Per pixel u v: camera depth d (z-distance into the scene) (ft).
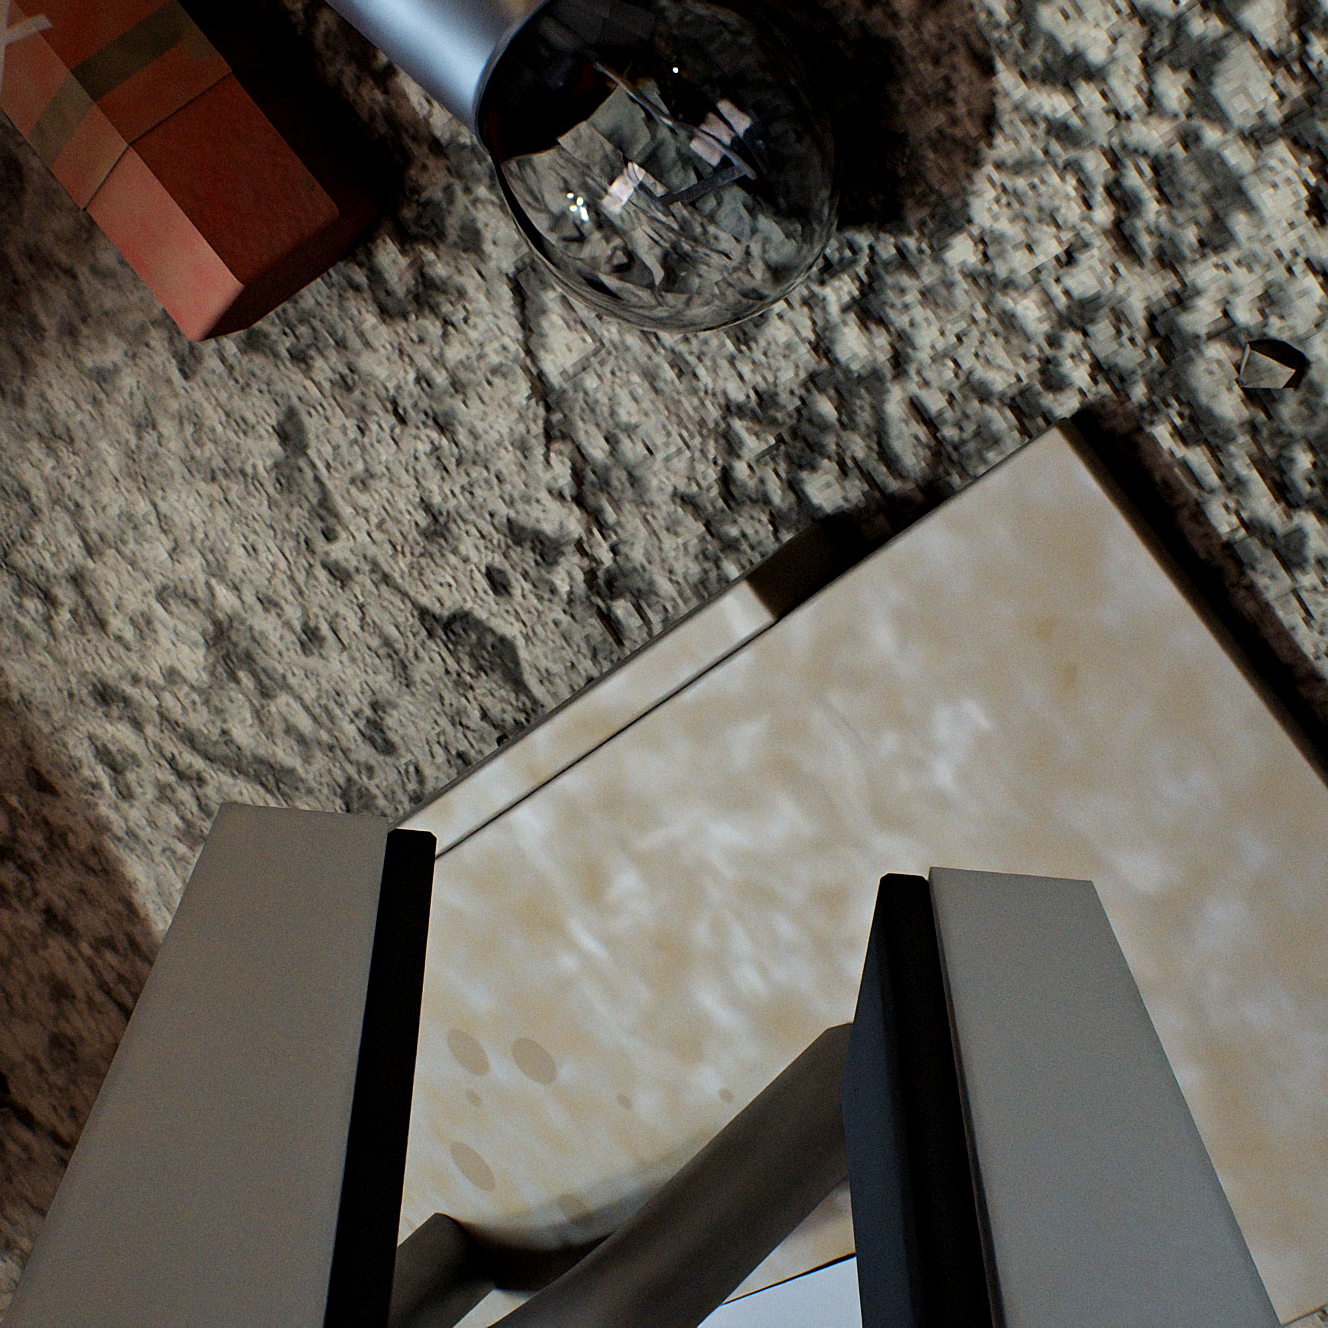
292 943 0.371
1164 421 0.671
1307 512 0.659
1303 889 0.684
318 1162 0.334
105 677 1.001
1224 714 0.678
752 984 0.752
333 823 0.397
